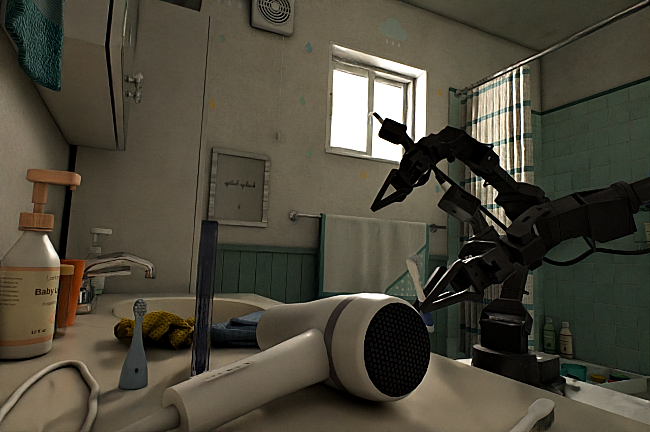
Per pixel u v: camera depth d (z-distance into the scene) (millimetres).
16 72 616
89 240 1176
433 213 2290
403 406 335
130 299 1010
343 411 319
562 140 2587
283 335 406
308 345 326
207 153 1781
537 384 836
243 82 1876
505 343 864
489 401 356
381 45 2227
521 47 2718
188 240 1293
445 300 516
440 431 288
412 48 2318
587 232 545
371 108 2292
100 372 394
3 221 619
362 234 1960
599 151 2374
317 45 2057
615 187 538
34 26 341
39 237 454
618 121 2293
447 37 2440
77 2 561
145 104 1270
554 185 2611
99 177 1200
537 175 2675
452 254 2315
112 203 1209
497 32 2579
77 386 351
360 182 2102
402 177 746
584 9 2316
